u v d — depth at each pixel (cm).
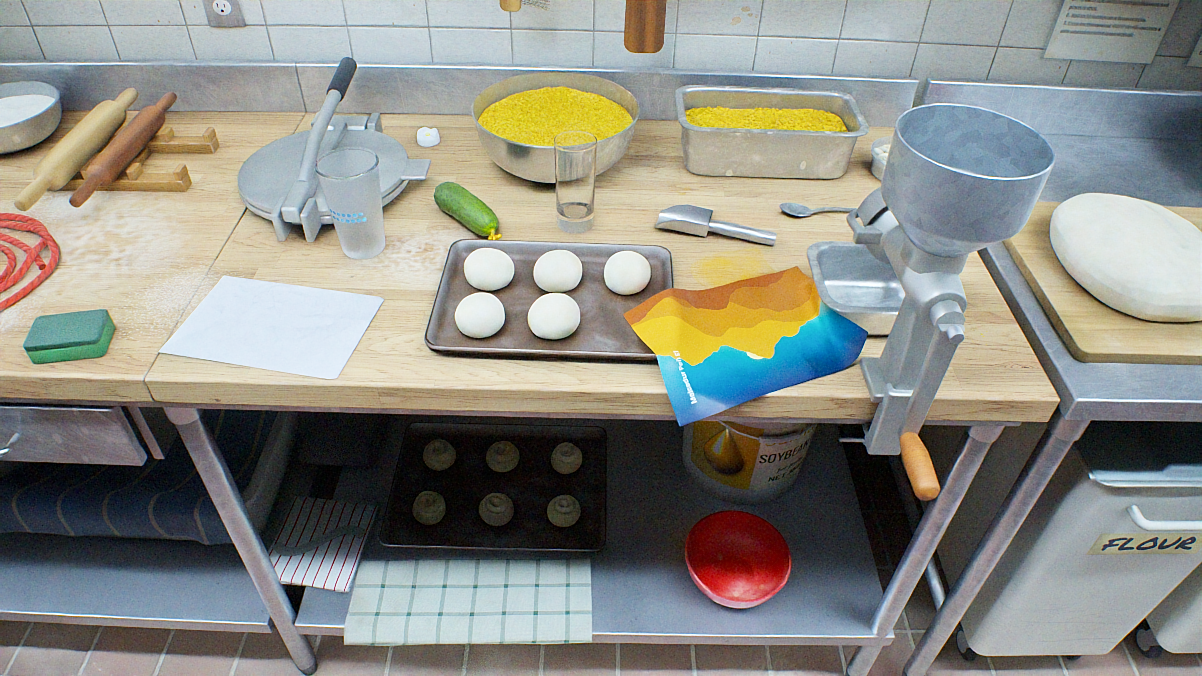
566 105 141.3
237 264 118.9
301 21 146.0
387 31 147.3
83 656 163.8
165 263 118.7
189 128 150.2
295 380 101.2
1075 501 124.3
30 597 149.9
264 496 160.1
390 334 108.1
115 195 132.4
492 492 172.1
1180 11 142.6
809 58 150.2
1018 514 123.5
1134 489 120.0
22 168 138.5
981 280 120.4
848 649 170.2
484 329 105.5
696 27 146.5
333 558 157.8
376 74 150.4
